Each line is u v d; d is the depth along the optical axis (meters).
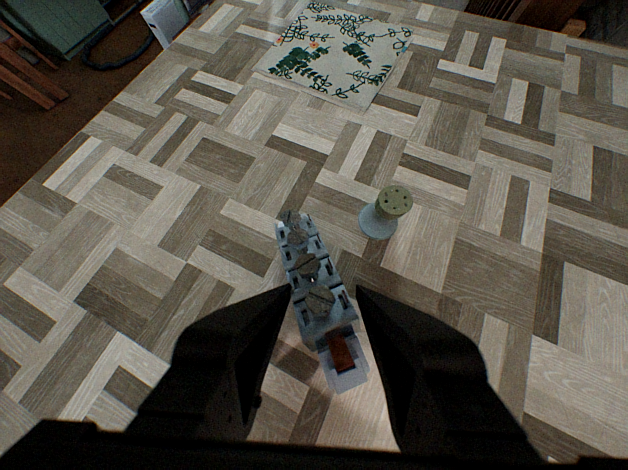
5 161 1.432
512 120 0.285
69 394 0.194
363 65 0.327
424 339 0.064
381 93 0.309
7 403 0.193
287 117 0.299
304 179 0.264
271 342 0.103
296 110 0.303
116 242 0.243
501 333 0.199
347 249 0.232
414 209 0.245
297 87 0.317
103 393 0.193
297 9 0.387
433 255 0.226
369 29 0.357
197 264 0.231
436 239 0.232
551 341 0.196
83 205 0.261
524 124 0.282
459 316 0.205
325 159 0.273
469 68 0.321
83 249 0.241
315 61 0.334
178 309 0.216
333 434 0.178
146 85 0.331
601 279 0.213
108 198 0.263
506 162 0.263
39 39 1.667
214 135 0.292
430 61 0.329
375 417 0.181
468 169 0.261
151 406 0.052
